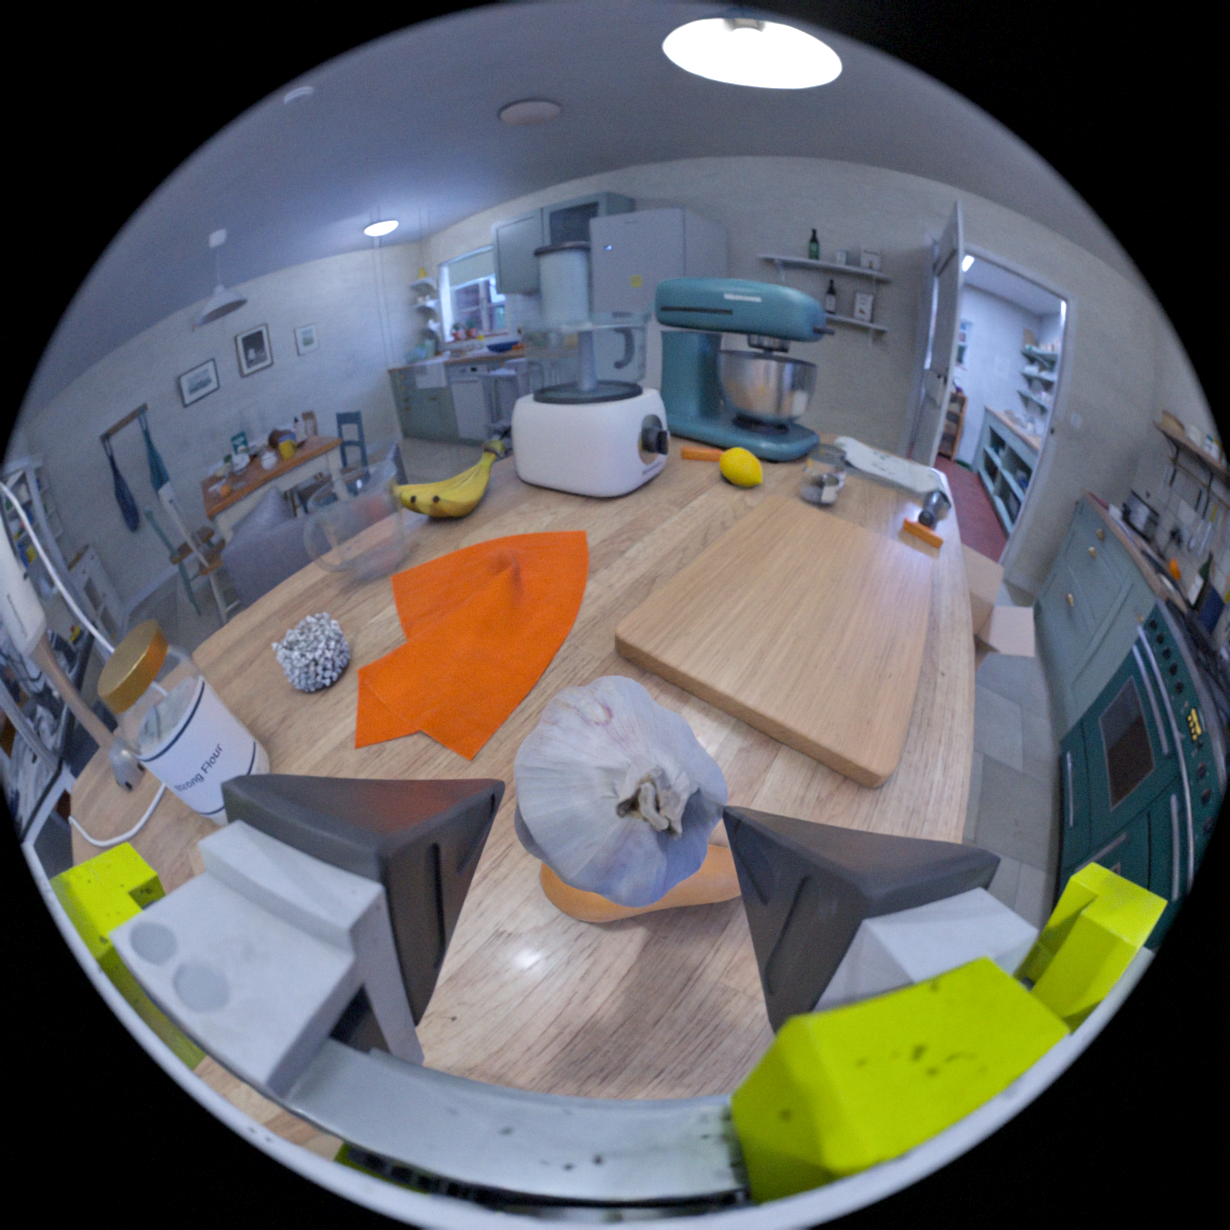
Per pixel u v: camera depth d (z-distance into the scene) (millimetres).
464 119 782
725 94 636
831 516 506
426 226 2518
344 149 664
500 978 172
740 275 2002
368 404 3757
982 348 2898
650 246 1652
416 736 299
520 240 2287
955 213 606
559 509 570
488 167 1482
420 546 515
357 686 336
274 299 2193
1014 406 3014
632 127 1084
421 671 340
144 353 1261
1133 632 631
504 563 426
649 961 182
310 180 806
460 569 466
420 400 3722
